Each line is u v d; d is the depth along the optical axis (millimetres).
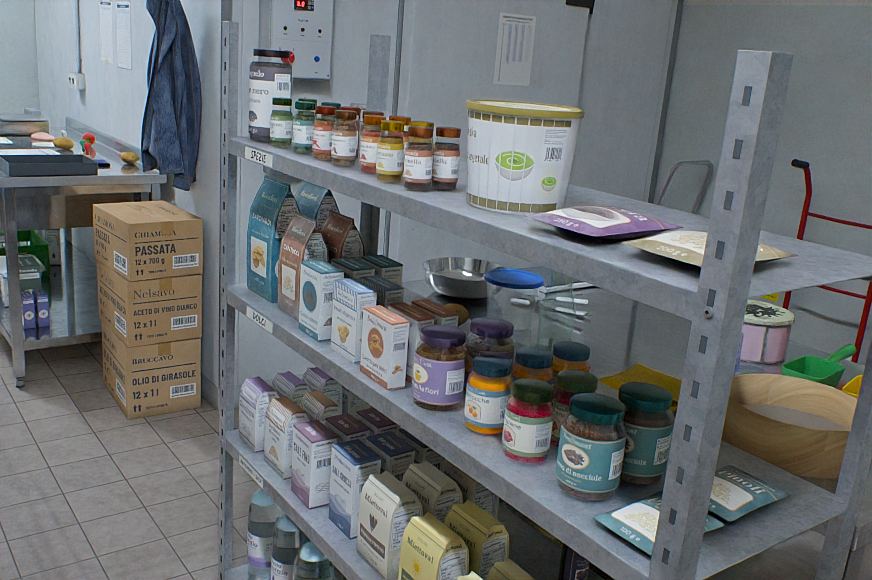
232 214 1896
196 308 3314
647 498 1097
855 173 3738
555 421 1241
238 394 3441
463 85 3573
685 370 884
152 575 2359
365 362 1469
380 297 1536
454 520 1468
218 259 3248
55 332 3567
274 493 1803
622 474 1166
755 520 1098
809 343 3998
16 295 3372
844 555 1174
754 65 784
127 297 3138
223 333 1942
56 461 2925
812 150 3889
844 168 3776
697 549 932
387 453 1641
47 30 5145
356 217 3547
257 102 1750
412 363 1440
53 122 5263
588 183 4310
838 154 3791
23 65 5442
